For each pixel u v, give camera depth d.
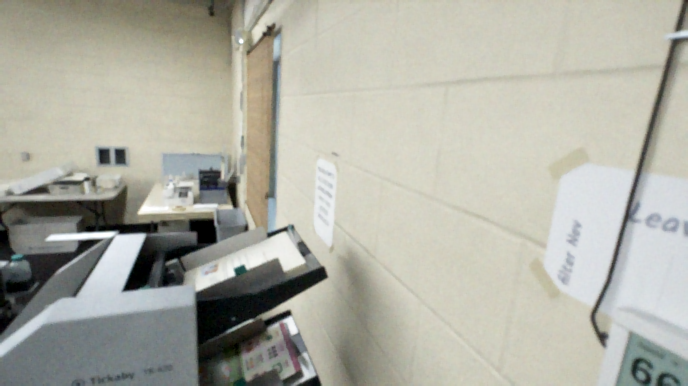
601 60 0.370
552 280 0.426
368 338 0.920
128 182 4.845
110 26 4.389
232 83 4.923
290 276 0.804
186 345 0.615
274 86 3.042
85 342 0.555
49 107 4.349
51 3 4.139
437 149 0.633
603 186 0.370
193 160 5.047
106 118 4.588
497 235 0.507
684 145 0.308
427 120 0.659
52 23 4.182
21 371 0.531
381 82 0.826
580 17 0.390
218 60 4.912
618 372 0.334
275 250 0.910
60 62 4.290
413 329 0.718
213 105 5.017
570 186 0.403
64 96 4.378
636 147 0.342
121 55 4.496
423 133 0.672
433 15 0.636
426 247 0.670
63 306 0.572
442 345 0.630
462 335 0.580
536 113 0.443
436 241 0.641
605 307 0.370
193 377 0.633
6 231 4.465
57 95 4.351
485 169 0.526
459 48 0.574
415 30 0.690
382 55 0.819
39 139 4.383
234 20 4.435
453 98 0.590
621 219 0.354
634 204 0.343
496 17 0.501
